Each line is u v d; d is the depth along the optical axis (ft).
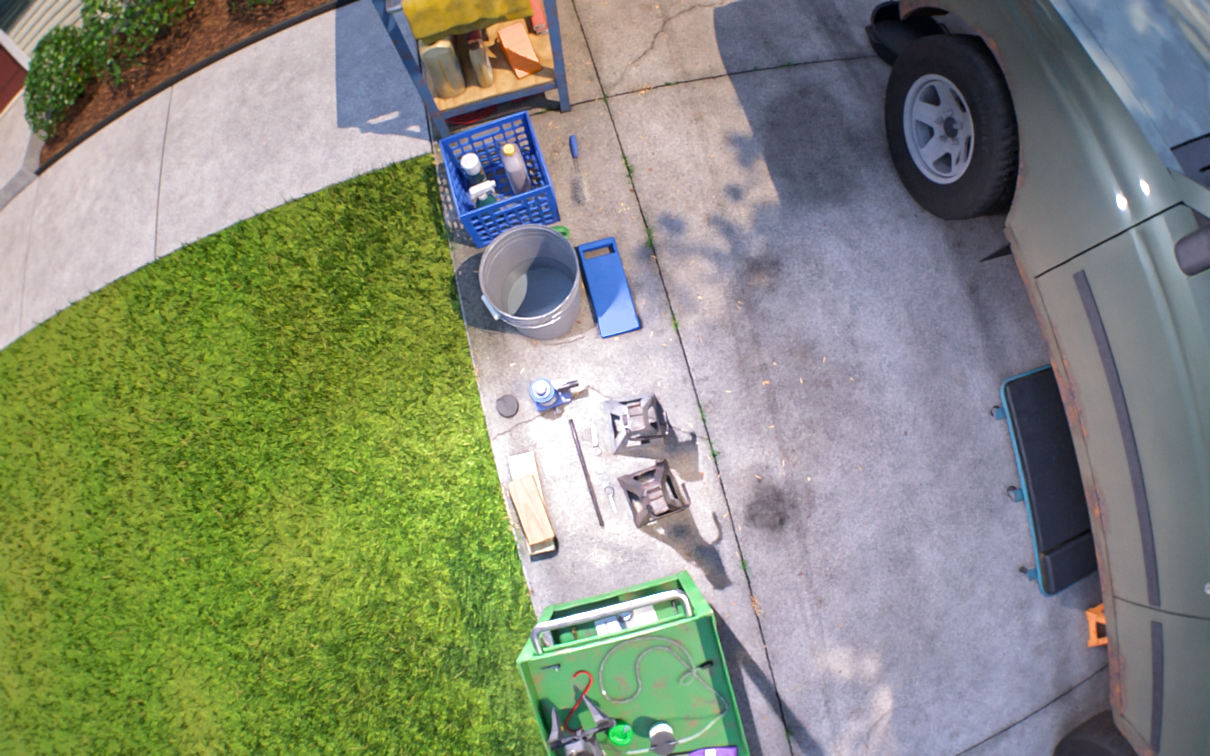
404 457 6.175
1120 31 3.210
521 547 6.002
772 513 6.059
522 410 6.280
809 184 6.792
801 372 6.349
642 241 6.643
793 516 6.051
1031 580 5.651
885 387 6.312
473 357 6.393
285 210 6.608
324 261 6.527
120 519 5.904
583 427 6.244
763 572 5.939
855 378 6.334
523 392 6.317
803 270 6.576
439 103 6.254
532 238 5.681
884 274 6.571
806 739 5.551
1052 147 3.974
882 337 6.424
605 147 6.884
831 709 5.617
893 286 6.543
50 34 5.561
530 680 3.894
